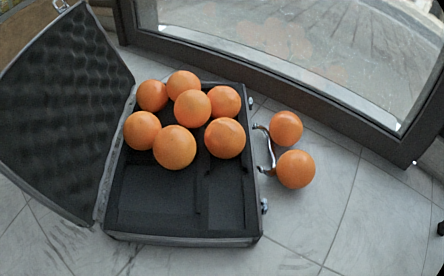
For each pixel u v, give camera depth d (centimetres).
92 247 35.9
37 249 32.9
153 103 50.5
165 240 34.3
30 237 34.3
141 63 74.5
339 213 41.5
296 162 41.0
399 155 44.9
